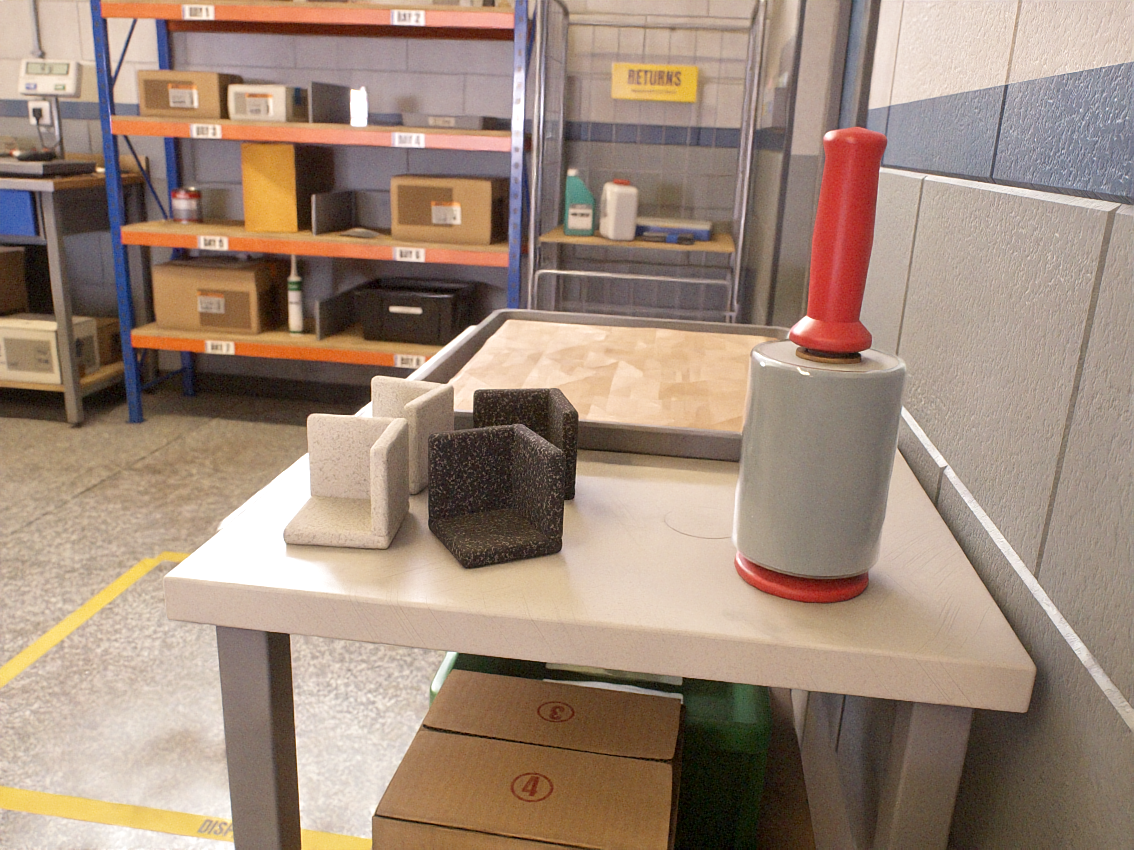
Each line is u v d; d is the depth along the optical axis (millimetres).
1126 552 442
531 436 621
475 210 3238
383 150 3621
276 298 3621
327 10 3056
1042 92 599
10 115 3773
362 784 1676
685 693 1237
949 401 757
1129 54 479
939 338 801
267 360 3939
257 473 3132
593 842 661
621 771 731
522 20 2986
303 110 3335
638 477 757
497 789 707
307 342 3414
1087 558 483
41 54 3657
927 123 901
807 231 2304
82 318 3612
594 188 3559
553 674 1267
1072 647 492
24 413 3641
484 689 834
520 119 3076
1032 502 565
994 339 658
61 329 3380
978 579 603
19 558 2458
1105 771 444
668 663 530
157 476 3065
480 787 708
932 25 910
